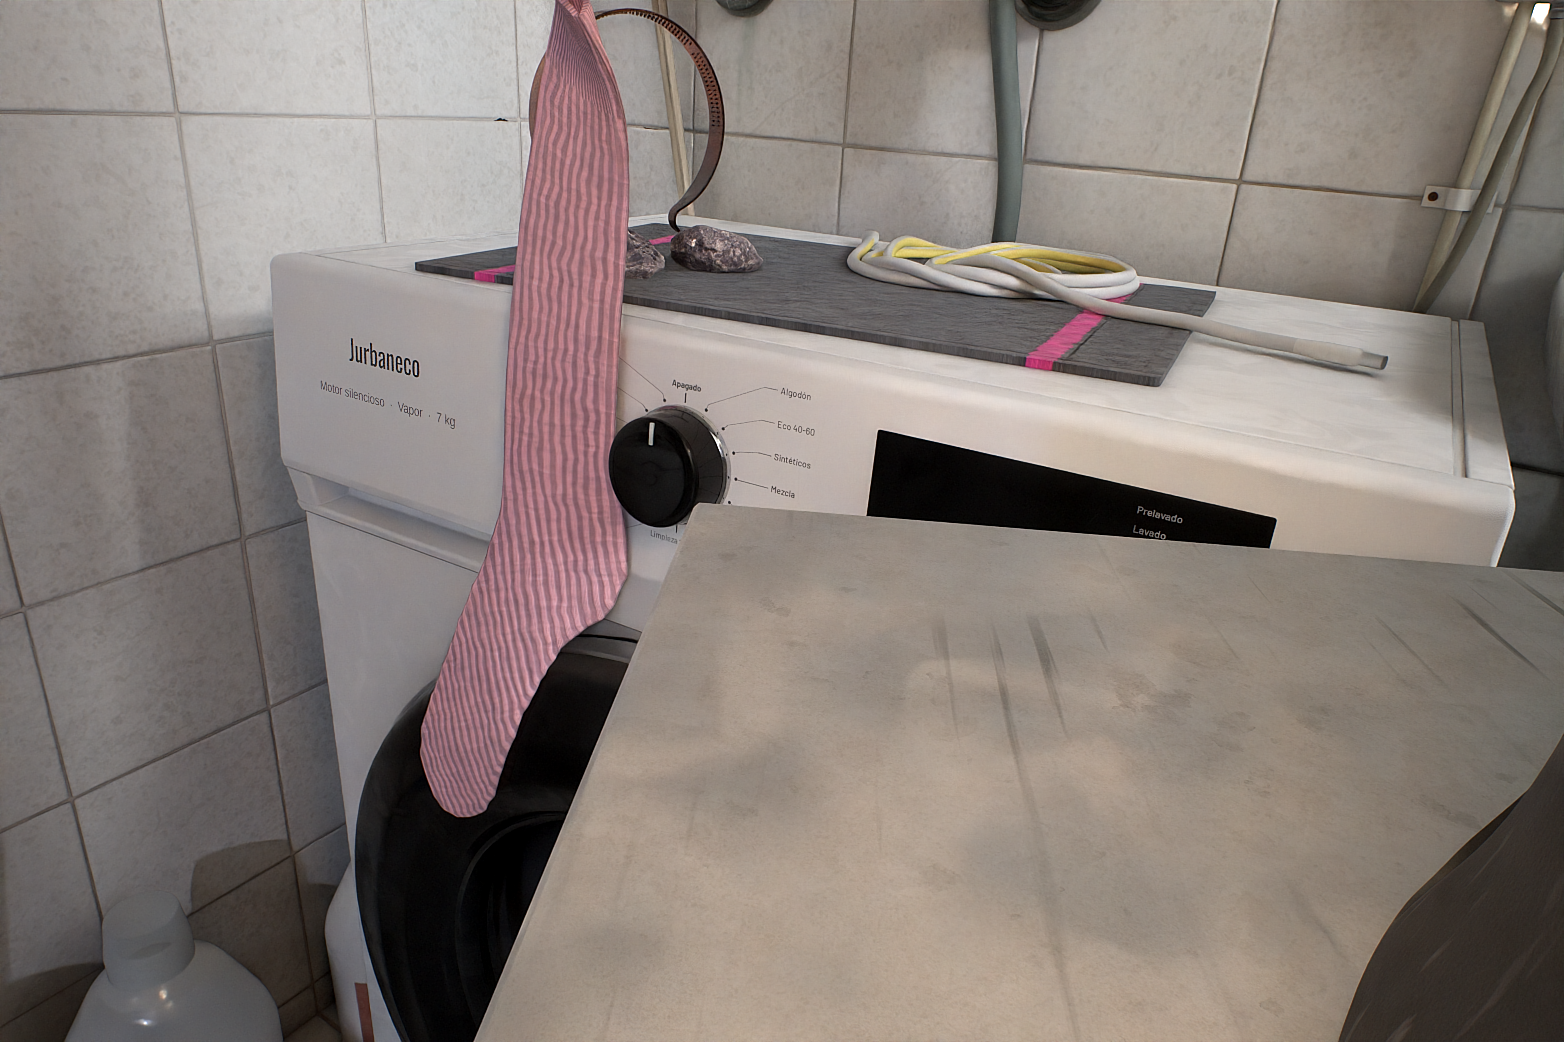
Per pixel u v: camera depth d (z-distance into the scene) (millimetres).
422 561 601
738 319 491
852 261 620
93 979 794
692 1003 133
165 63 672
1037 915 151
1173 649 229
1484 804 183
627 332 473
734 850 160
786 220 890
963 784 179
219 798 845
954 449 404
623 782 174
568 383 467
